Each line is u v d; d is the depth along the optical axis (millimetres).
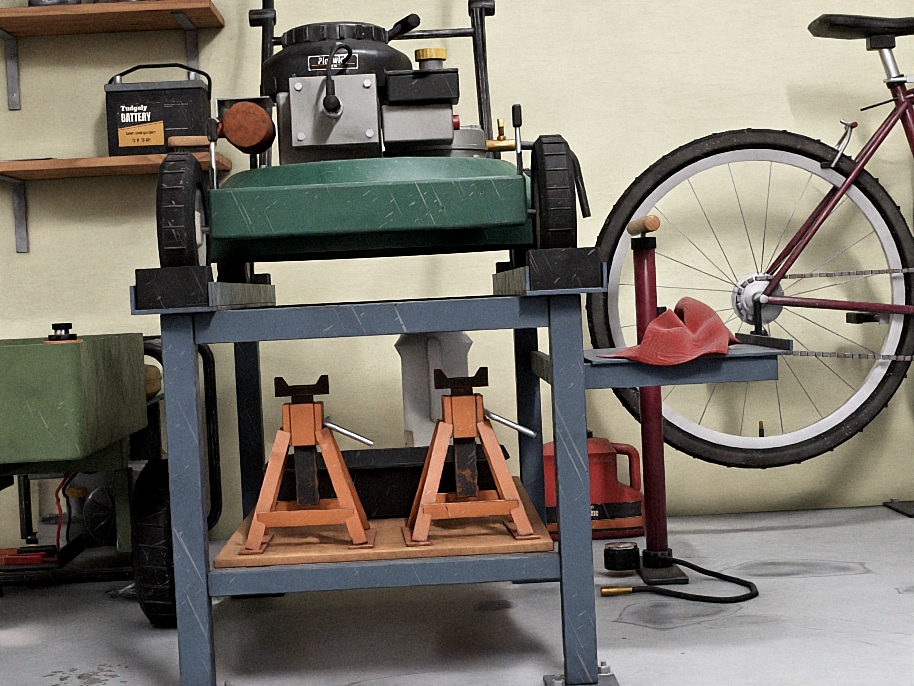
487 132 2878
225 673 2283
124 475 2630
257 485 2876
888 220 3231
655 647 2315
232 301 2252
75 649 2491
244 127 2339
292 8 3536
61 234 3539
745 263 3577
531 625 2508
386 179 2249
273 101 2528
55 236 3539
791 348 2307
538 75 3553
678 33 3558
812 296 3582
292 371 3560
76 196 3537
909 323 3235
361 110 2327
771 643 2303
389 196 2158
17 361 2272
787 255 3295
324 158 2393
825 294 3583
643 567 2898
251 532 2155
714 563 2973
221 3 3532
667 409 3241
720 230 3573
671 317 2335
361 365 3563
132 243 3543
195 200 2202
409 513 2415
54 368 2273
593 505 3308
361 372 3564
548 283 2056
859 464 3596
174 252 2089
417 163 2281
